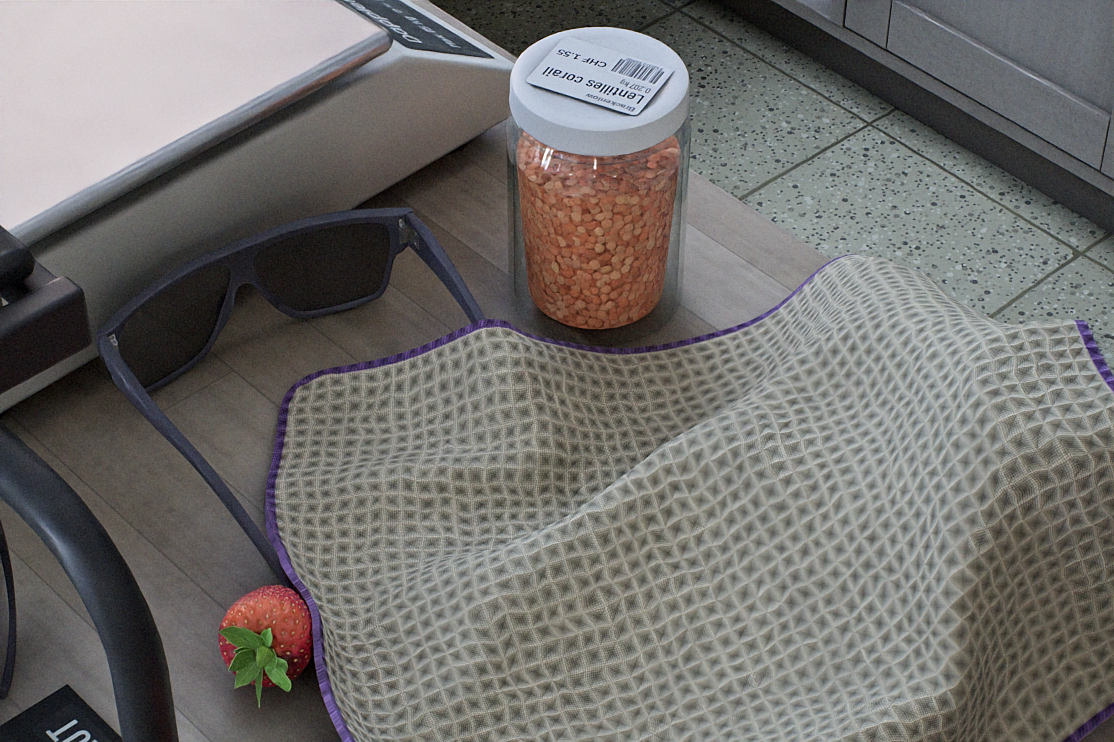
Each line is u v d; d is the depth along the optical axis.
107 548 0.585
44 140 0.980
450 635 0.898
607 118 0.968
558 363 0.999
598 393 1.005
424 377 1.002
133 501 0.970
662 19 2.837
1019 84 2.489
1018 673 0.869
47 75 1.012
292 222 1.016
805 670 0.874
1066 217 2.573
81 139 0.981
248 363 1.030
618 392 1.010
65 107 0.996
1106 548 0.849
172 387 1.019
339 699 0.872
